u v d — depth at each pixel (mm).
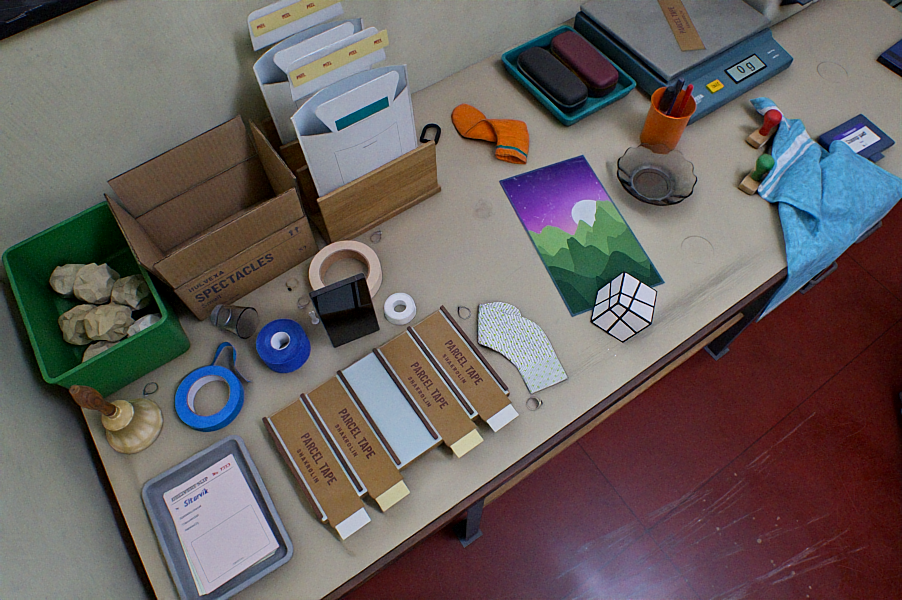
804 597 1466
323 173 891
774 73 1161
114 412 787
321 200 887
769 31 1172
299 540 779
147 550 773
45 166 854
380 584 1493
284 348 868
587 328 922
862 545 1521
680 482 1606
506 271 971
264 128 972
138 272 971
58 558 666
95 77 802
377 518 792
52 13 696
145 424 831
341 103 794
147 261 803
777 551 1519
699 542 1533
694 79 1120
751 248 989
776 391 1724
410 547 776
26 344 911
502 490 1364
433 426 826
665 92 993
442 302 945
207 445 840
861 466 1618
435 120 1129
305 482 791
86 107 826
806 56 1211
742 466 1624
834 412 1692
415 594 1482
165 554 751
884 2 1298
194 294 874
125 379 864
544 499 1589
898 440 1651
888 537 1529
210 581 747
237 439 821
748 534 1540
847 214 994
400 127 905
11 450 702
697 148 1093
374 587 1490
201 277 857
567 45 1160
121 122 875
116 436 815
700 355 1781
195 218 977
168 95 888
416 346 882
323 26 894
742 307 938
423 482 814
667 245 992
